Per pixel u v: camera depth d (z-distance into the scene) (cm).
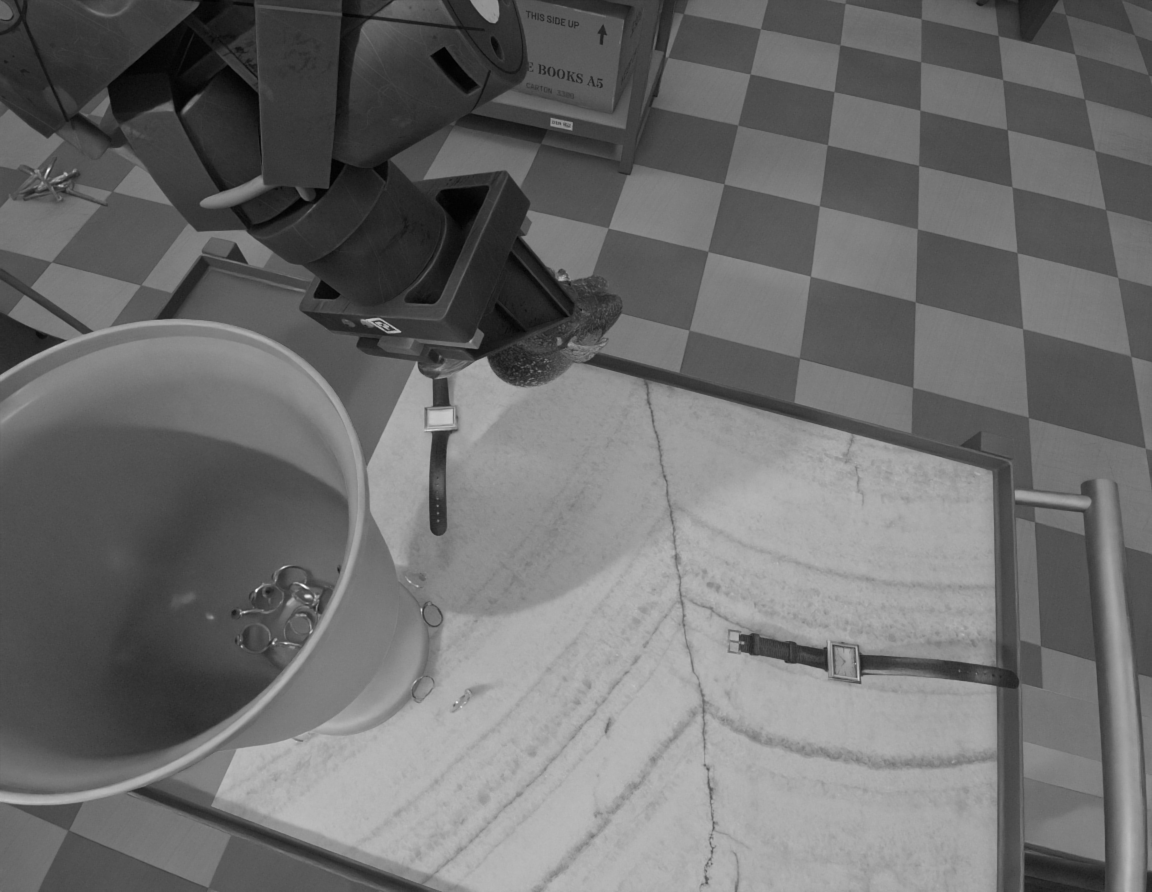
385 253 24.0
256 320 60.7
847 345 169.2
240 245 180.6
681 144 203.9
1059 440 157.7
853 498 53.6
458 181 26.6
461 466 54.2
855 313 174.2
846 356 167.6
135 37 14.8
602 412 56.9
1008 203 195.8
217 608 36.9
